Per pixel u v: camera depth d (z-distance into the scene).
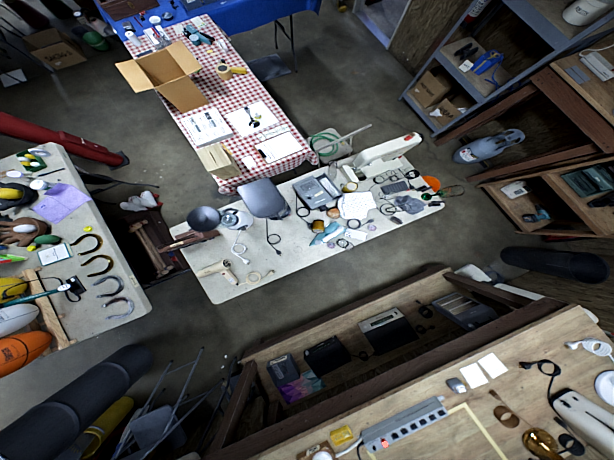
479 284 1.112
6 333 0.739
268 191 0.645
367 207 0.934
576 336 0.714
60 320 0.879
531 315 0.776
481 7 1.168
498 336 0.746
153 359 1.519
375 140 1.797
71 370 1.509
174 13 1.136
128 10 1.108
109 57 1.949
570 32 0.861
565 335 0.715
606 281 1.237
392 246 1.646
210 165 0.821
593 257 1.234
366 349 1.297
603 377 0.682
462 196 1.711
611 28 0.864
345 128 1.817
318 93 1.875
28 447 0.862
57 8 1.945
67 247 0.918
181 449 1.289
